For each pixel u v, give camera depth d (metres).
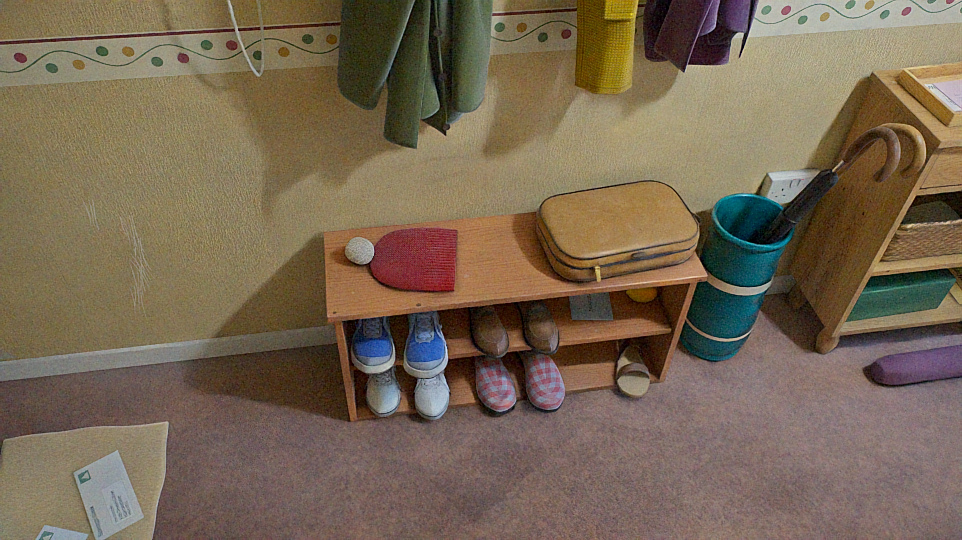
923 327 2.337
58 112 1.603
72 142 1.658
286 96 1.662
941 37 1.837
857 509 1.913
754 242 1.961
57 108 1.596
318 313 2.164
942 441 2.056
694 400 2.131
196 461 1.968
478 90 1.538
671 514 1.892
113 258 1.903
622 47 1.523
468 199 1.954
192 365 2.180
